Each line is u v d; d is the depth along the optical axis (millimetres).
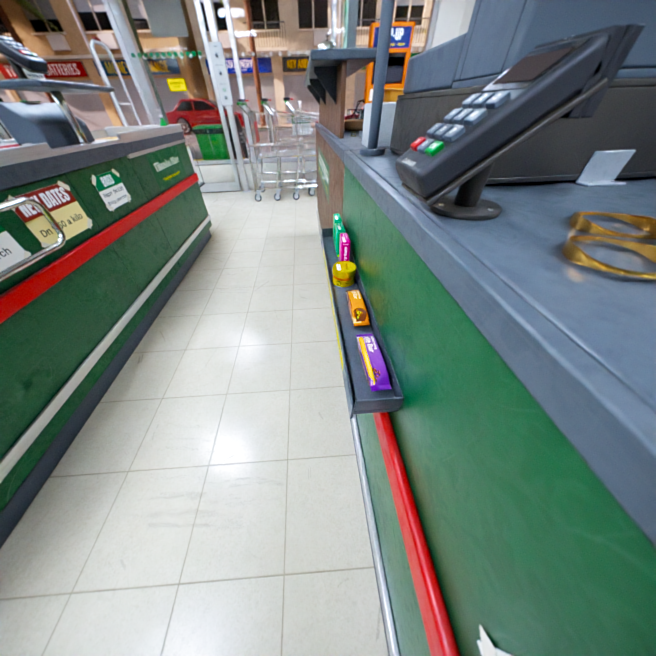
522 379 142
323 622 597
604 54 177
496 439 171
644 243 210
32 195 826
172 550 703
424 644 322
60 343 892
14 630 601
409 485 336
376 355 409
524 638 156
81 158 1008
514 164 340
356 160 565
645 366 114
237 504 781
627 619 102
